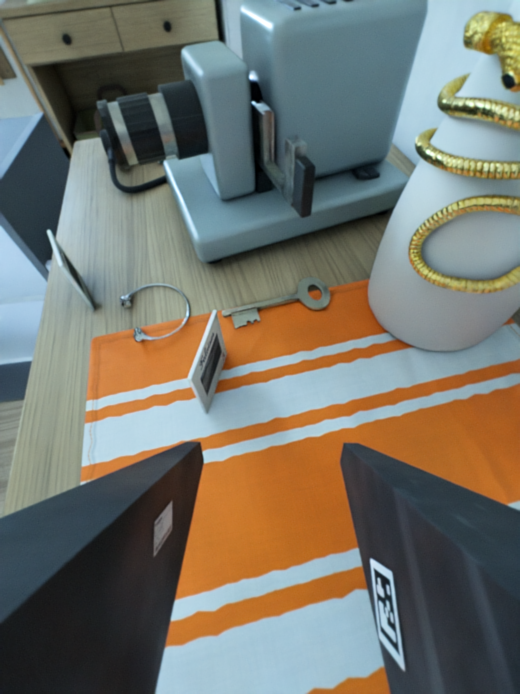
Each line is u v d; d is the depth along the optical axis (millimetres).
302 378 227
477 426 202
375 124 277
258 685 142
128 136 237
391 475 74
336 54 226
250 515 180
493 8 269
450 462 191
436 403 212
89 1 1181
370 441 200
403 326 221
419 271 179
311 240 311
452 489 65
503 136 132
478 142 140
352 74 240
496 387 216
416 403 212
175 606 159
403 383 221
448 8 311
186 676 145
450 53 319
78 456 204
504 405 208
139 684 60
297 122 252
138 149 243
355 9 213
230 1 1238
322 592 160
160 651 72
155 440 207
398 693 63
